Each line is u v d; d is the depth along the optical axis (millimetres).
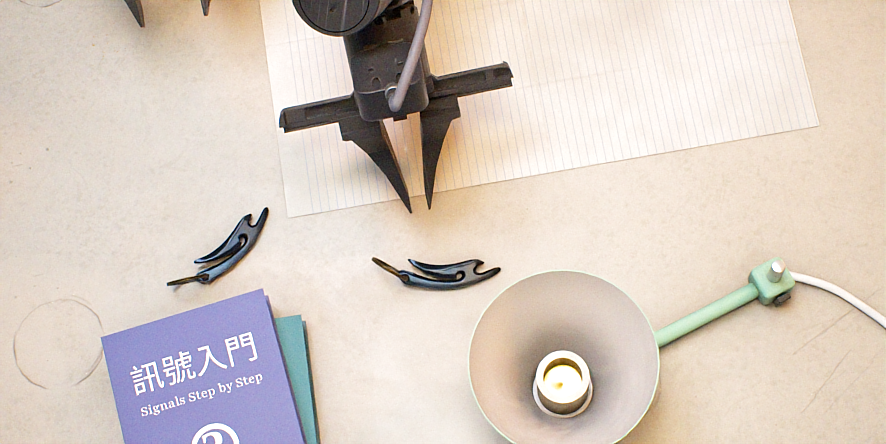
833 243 1101
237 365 1061
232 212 1140
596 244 1113
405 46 980
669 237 1111
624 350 1033
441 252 1119
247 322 1070
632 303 994
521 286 1008
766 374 1076
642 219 1116
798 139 1126
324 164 1146
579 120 1142
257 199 1142
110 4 1199
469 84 1057
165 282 1127
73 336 1120
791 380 1073
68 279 1133
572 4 1170
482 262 1108
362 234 1128
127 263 1134
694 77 1146
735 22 1157
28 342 1121
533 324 1048
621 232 1114
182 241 1136
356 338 1105
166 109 1169
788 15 1155
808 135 1127
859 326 1082
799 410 1067
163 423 1053
